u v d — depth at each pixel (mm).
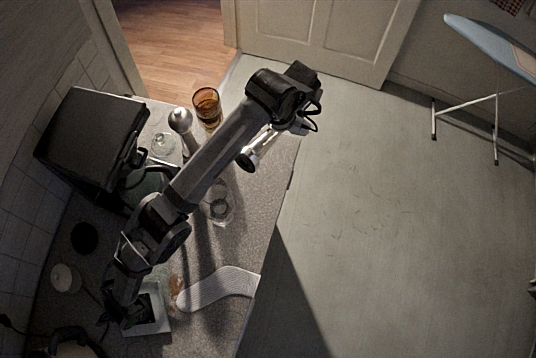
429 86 2098
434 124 2043
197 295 744
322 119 2041
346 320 1548
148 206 476
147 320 694
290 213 1786
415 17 1630
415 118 2083
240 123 478
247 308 740
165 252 471
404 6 1456
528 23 1210
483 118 2116
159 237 465
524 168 1965
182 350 686
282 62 2232
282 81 476
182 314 726
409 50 1890
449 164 1946
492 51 1236
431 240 1732
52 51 300
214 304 741
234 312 735
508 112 1935
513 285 1588
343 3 1600
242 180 876
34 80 287
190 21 2415
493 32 1317
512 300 1544
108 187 532
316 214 1787
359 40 1817
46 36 278
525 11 1155
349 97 2124
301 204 1809
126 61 929
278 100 472
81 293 724
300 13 1771
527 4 1105
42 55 285
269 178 881
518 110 1859
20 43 241
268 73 480
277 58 2205
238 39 2193
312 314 1562
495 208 1821
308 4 1691
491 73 1717
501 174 1933
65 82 683
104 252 777
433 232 1753
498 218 1791
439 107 2140
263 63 2222
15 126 277
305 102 515
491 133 2078
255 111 471
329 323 1542
